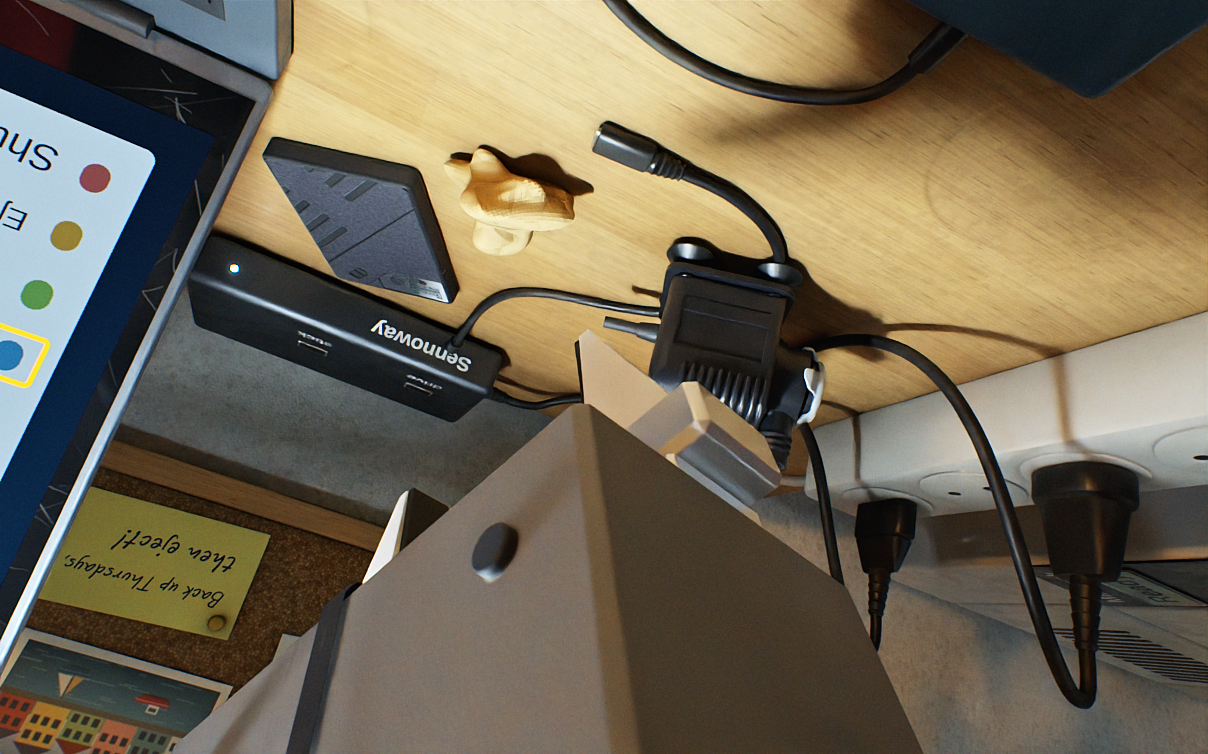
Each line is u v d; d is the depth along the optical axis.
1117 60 0.161
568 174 0.267
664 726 0.058
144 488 0.416
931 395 0.343
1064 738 0.669
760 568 0.094
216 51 0.236
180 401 0.447
